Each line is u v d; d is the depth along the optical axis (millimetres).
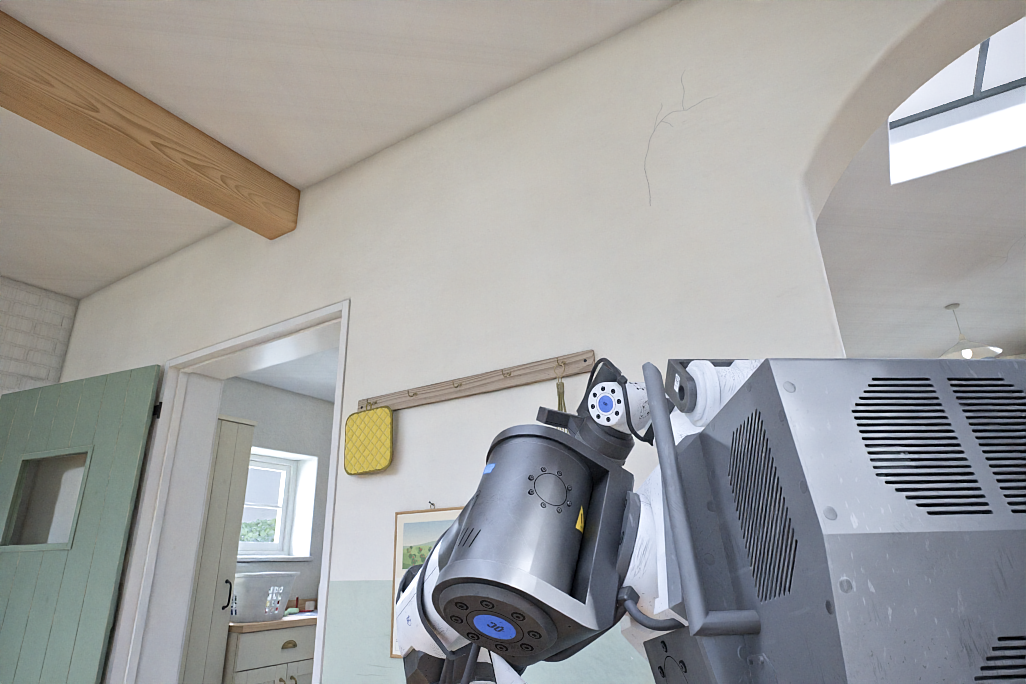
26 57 1625
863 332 4632
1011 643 279
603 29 1699
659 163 1511
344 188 2228
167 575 2374
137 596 2267
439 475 1603
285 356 2468
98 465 2441
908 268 3611
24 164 2196
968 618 280
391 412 1704
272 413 4201
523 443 471
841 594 279
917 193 2861
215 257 2607
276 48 1734
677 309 1371
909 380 368
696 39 1559
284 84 1864
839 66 1329
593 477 485
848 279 3735
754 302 1280
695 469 421
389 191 2076
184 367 2570
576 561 432
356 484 1759
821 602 287
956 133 2706
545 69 1831
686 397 549
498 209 1769
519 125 1822
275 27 1667
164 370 2572
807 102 1345
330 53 1756
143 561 2310
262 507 4265
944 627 278
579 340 1488
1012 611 283
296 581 4086
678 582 380
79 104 1720
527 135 1792
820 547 288
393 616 1546
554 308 1557
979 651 276
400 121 2031
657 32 1636
